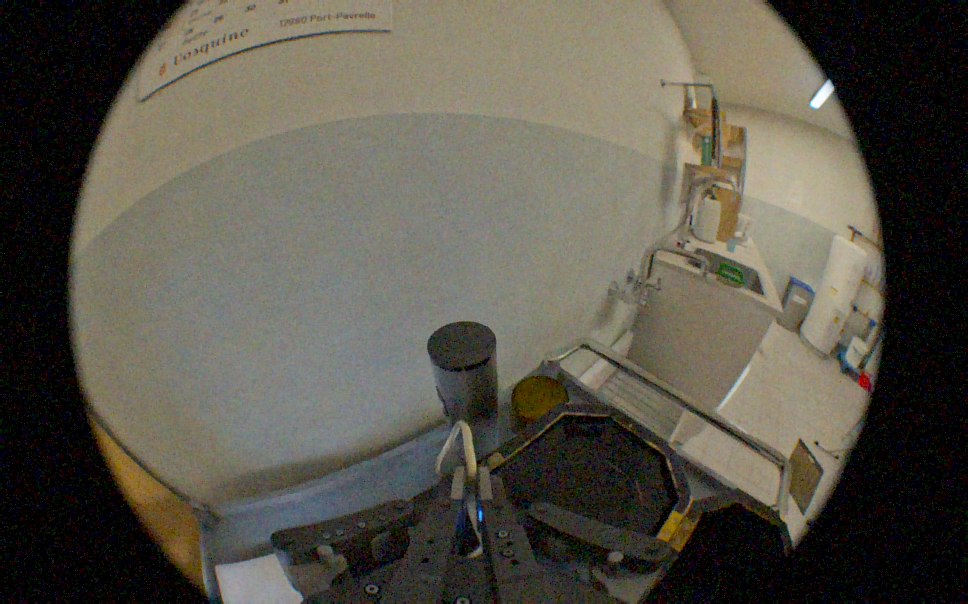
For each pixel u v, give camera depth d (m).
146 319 0.089
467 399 0.160
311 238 0.205
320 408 0.269
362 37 0.140
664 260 0.803
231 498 0.182
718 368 0.649
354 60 0.150
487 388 0.163
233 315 0.171
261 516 0.147
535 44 0.242
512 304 0.415
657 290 0.645
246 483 0.205
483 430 0.186
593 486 0.167
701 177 0.687
